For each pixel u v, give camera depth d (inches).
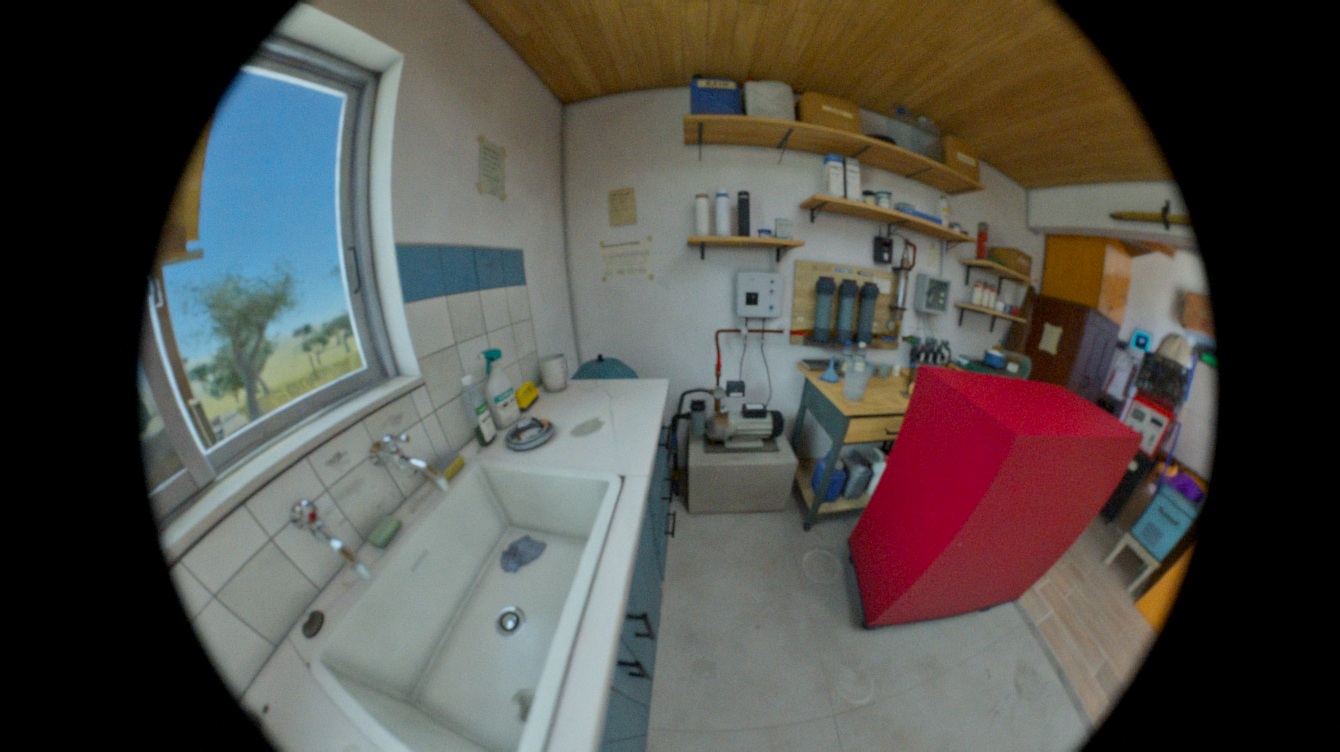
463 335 26.35
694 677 26.60
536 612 17.73
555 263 48.53
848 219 45.71
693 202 47.50
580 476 22.40
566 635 10.00
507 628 15.67
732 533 53.06
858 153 35.62
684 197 47.15
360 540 11.27
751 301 51.21
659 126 40.62
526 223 36.73
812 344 57.16
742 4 14.65
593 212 48.96
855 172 36.92
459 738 5.52
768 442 57.83
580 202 48.02
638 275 54.30
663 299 56.21
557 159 41.91
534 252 40.56
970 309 46.23
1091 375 27.98
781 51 23.32
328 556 7.97
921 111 26.47
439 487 14.69
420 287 19.19
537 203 38.71
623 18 17.41
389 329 18.50
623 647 14.20
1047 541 12.41
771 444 57.04
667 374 63.18
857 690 19.99
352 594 7.58
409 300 18.07
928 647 21.45
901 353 56.75
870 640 26.64
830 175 38.03
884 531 29.91
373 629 7.38
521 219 35.16
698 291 55.11
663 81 34.20
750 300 51.15
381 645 7.31
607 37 20.98
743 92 32.83
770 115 32.43
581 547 25.25
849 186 38.34
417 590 12.46
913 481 25.81
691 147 42.46
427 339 20.93
